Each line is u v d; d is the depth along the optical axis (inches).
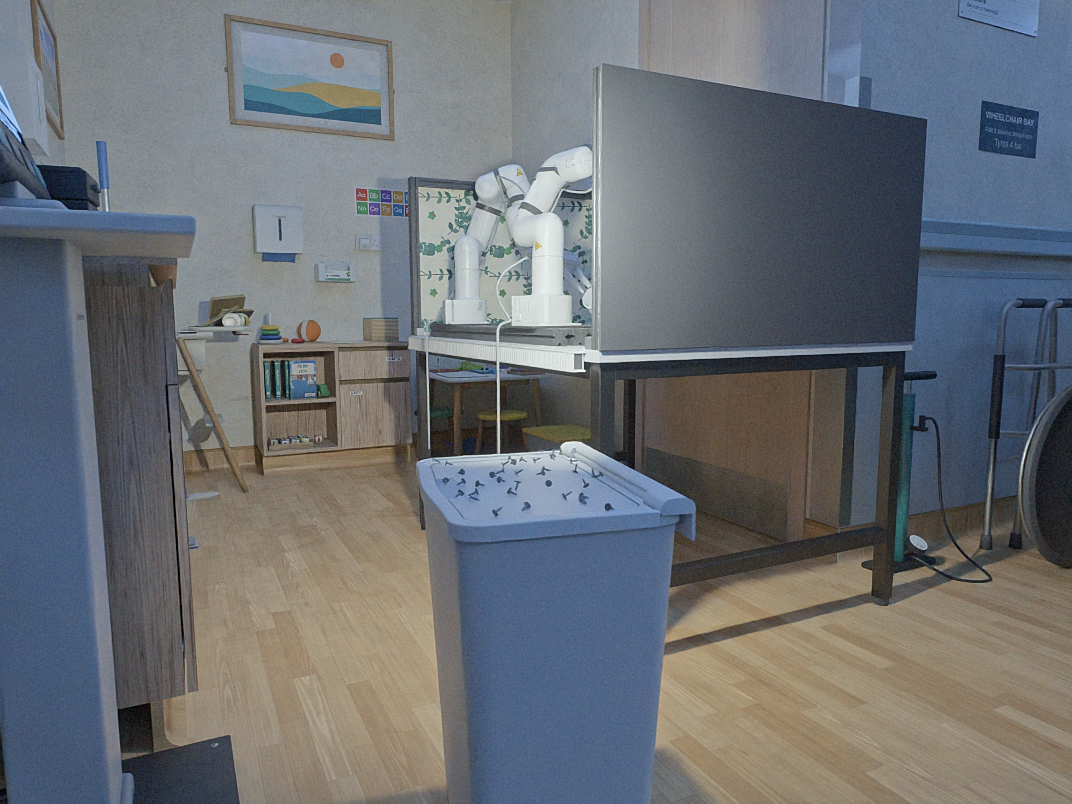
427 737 54.45
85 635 38.91
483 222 95.45
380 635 71.81
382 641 70.49
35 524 37.36
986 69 94.59
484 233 95.71
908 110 89.00
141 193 138.21
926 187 91.89
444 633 38.30
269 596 81.91
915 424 95.72
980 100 94.71
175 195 140.76
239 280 147.41
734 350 64.78
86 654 39.02
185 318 143.79
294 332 153.21
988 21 93.46
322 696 60.38
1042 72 99.80
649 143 58.32
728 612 76.92
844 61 86.57
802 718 56.75
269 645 69.75
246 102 144.20
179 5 137.71
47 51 116.07
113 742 43.05
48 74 115.58
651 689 36.00
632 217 58.35
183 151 140.57
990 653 67.40
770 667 64.94
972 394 100.38
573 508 35.16
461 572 32.97
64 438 37.53
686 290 61.47
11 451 36.58
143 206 138.58
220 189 144.12
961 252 96.24
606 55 132.33
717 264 62.63
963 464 101.14
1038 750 52.46
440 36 160.26
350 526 108.87
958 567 90.12
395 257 161.01
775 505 100.79
